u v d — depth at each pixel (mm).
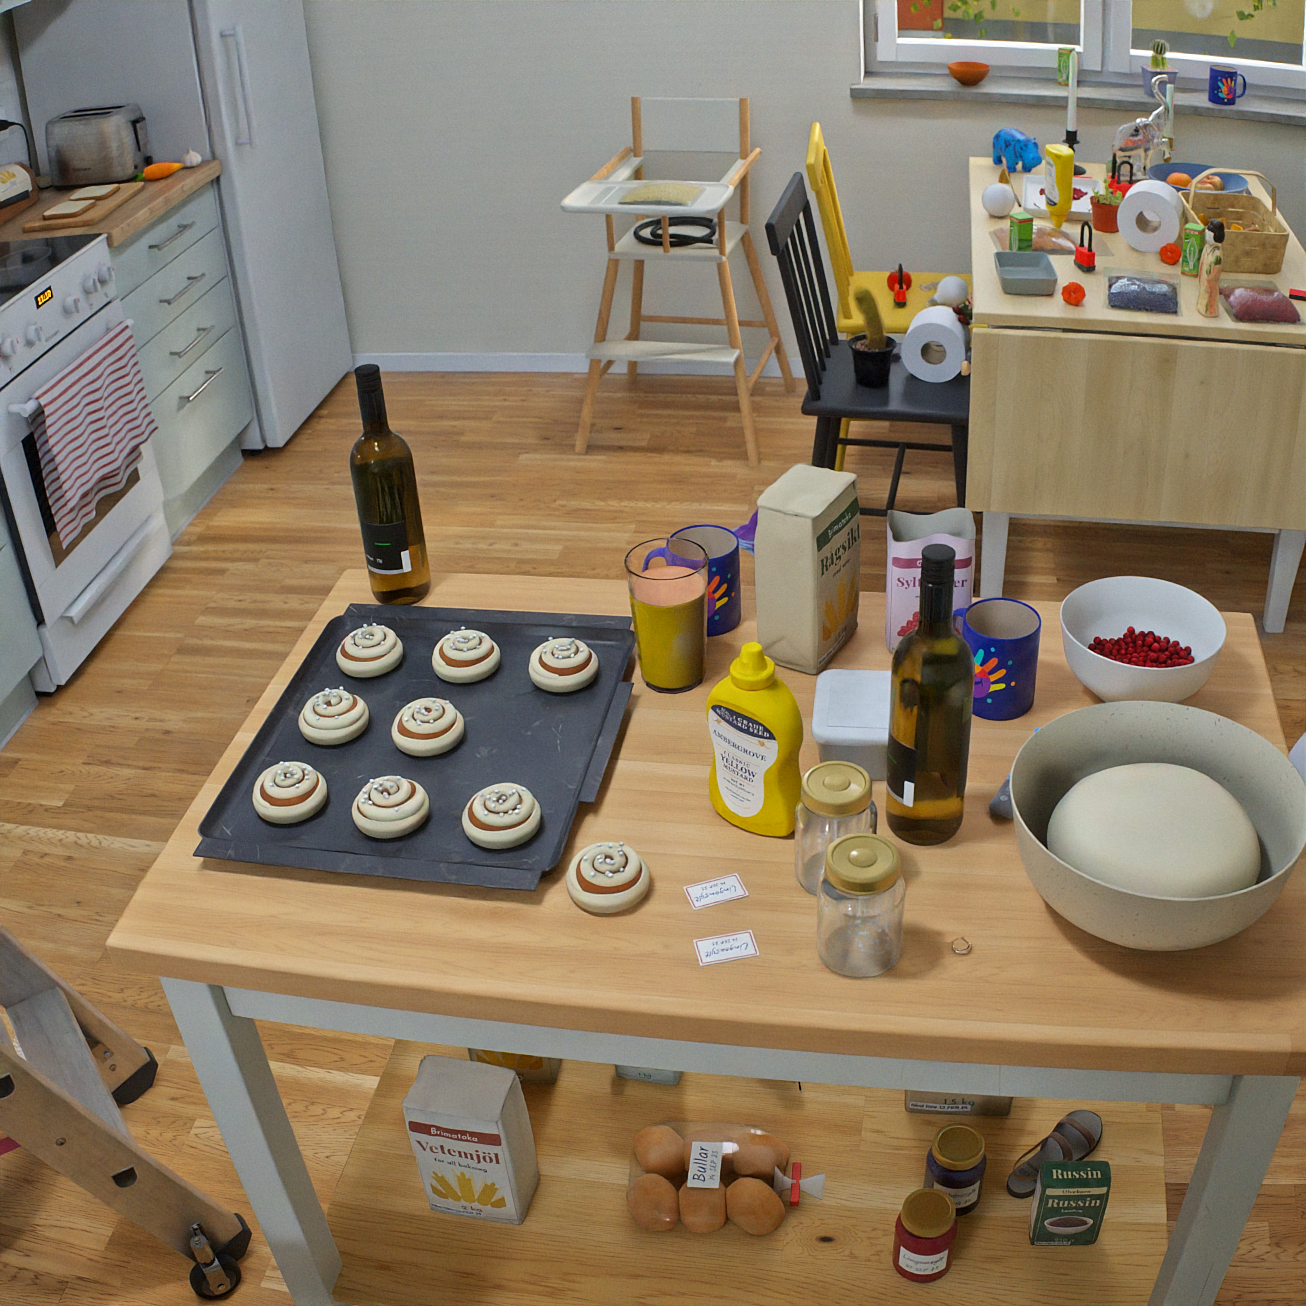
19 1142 1686
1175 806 1239
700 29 3932
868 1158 1821
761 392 4387
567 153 4204
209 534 3853
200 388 3712
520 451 4142
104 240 3208
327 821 1454
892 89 3888
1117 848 1218
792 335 4406
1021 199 3507
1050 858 1187
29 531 3012
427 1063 1723
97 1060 2192
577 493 3912
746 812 1400
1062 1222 1654
